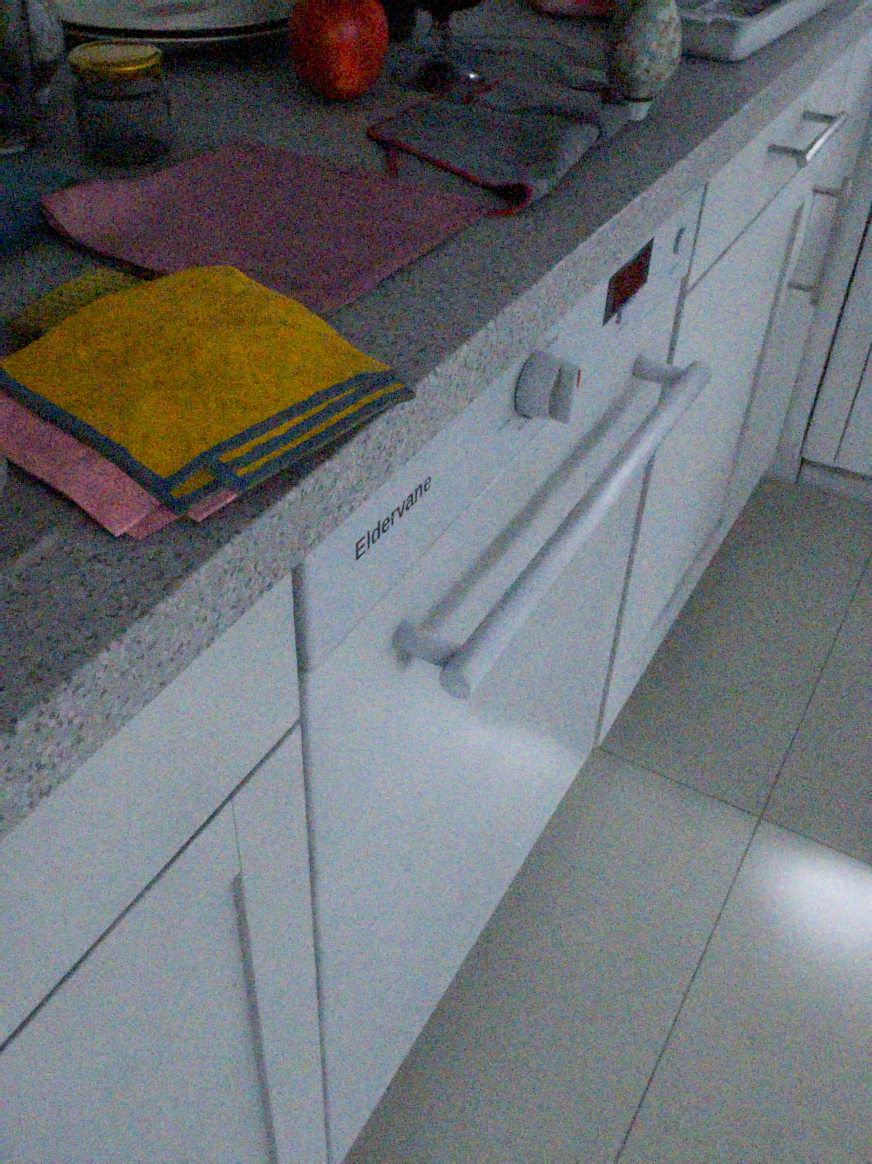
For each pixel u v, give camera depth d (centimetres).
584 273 63.5
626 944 130.4
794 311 158.8
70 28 89.4
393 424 48.4
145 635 37.2
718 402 135.9
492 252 60.5
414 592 67.7
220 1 95.8
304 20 75.6
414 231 61.2
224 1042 67.0
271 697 54.9
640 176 70.2
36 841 41.7
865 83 145.5
